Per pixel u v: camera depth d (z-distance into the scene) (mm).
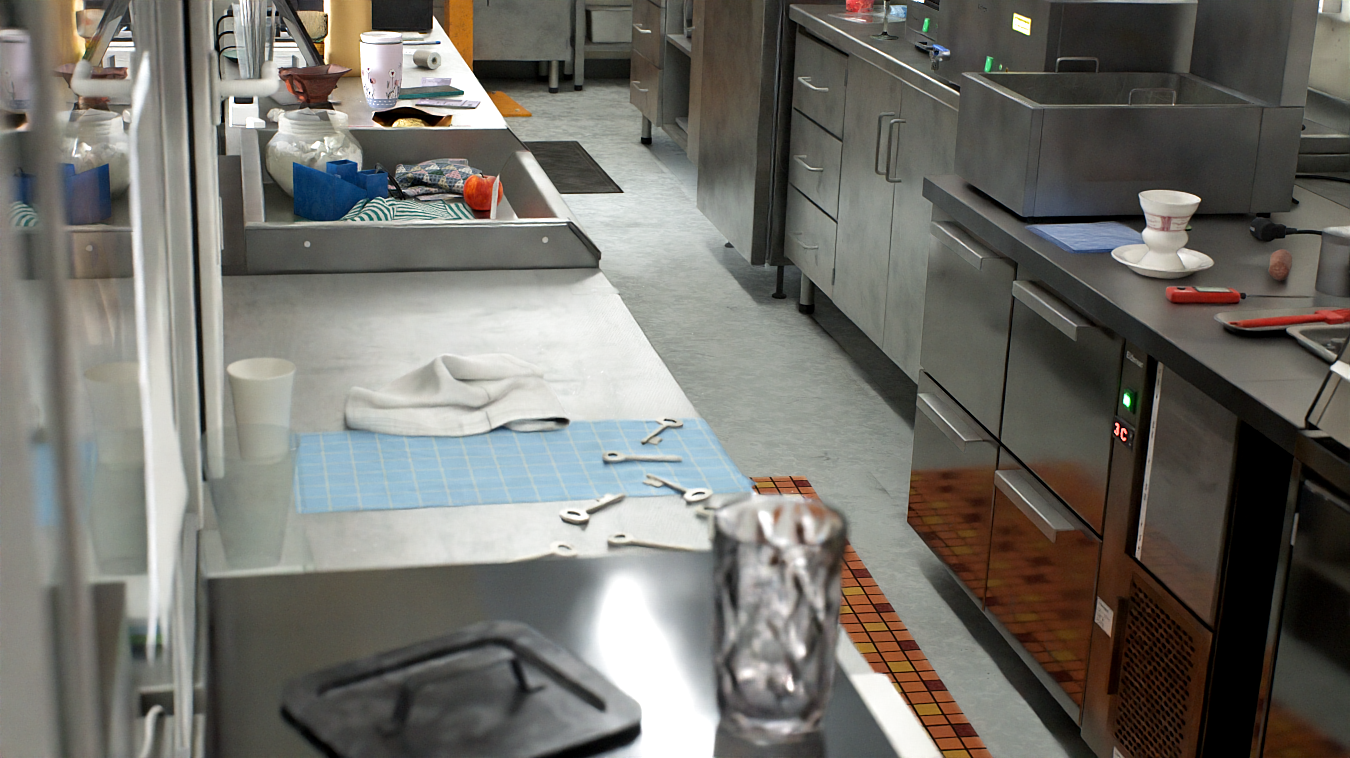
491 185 3448
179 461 1429
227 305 2761
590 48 8723
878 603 3732
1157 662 2960
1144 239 3048
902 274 4588
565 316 2773
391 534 2016
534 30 8538
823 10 5257
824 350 5252
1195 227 3362
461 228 2973
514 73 9002
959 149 3603
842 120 5001
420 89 4265
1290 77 3352
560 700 1184
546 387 2426
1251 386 2541
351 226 2944
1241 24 3481
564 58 8606
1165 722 2822
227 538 1990
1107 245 3192
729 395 4870
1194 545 2713
